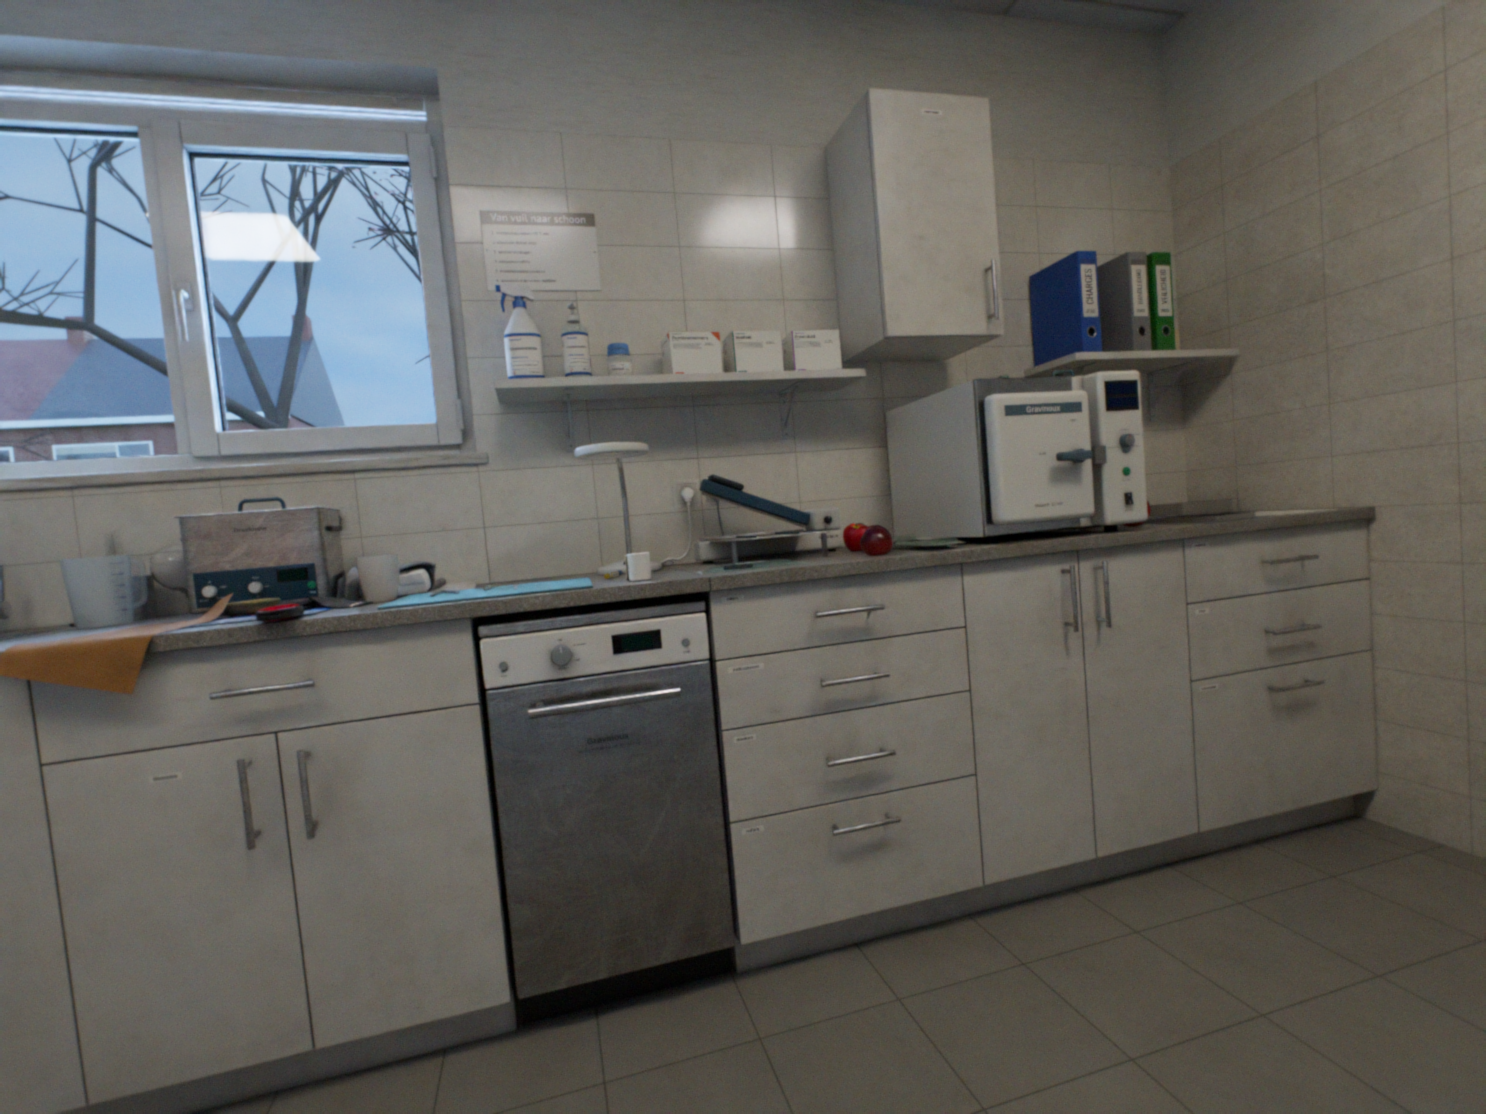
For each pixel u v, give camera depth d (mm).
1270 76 2165
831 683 1557
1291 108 2108
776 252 2144
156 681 1262
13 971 1219
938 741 1675
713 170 2087
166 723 1267
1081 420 1753
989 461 1724
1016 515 1712
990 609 1703
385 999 1374
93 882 1245
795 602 1572
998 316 1960
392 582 1571
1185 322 2512
